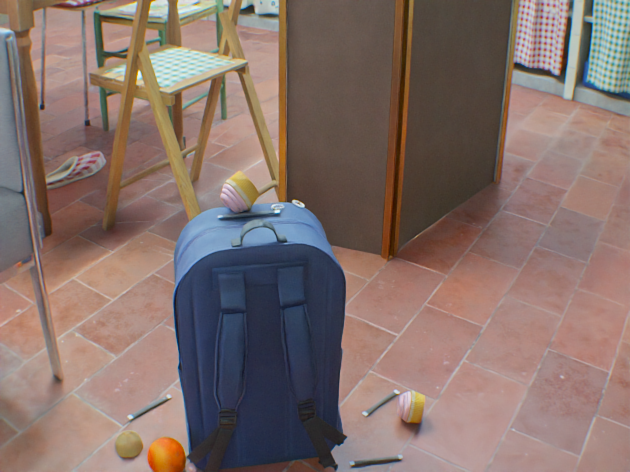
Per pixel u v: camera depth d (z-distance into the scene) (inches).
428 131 78.82
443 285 75.85
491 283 76.29
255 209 50.01
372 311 71.75
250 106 83.28
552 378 63.06
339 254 80.79
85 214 87.82
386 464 54.59
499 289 75.33
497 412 59.45
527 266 79.34
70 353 64.90
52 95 126.92
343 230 80.63
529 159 104.99
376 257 80.39
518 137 112.37
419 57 72.75
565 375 63.37
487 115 89.61
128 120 75.89
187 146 105.95
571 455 54.85
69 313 70.20
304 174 79.31
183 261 47.25
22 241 54.01
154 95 71.95
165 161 87.39
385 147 74.63
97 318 69.66
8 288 73.63
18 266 54.83
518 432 57.40
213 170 98.89
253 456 53.71
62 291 73.44
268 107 120.32
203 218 49.42
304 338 47.23
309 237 47.60
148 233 84.01
